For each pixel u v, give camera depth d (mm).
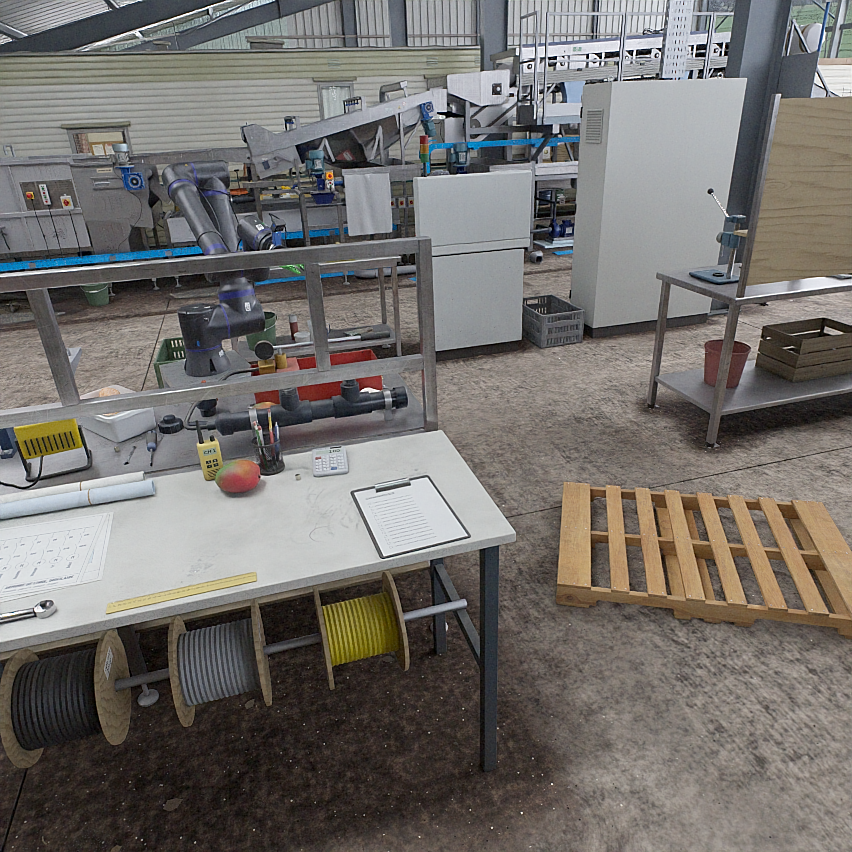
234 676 1733
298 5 19238
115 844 1787
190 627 2553
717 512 2943
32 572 1462
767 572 2553
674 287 5601
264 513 1652
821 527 2809
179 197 2533
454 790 1894
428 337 1952
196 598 1364
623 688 2205
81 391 4915
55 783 1961
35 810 1885
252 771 1974
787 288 3454
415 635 2468
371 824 1812
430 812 1837
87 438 2140
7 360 5658
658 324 4006
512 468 3600
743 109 5405
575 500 3078
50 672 1657
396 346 5090
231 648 1744
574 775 1922
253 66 10202
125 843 1788
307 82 10504
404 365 1968
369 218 7435
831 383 3940
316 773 1960
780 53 5222
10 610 1351
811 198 3189
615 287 5432
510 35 21251
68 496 1691
